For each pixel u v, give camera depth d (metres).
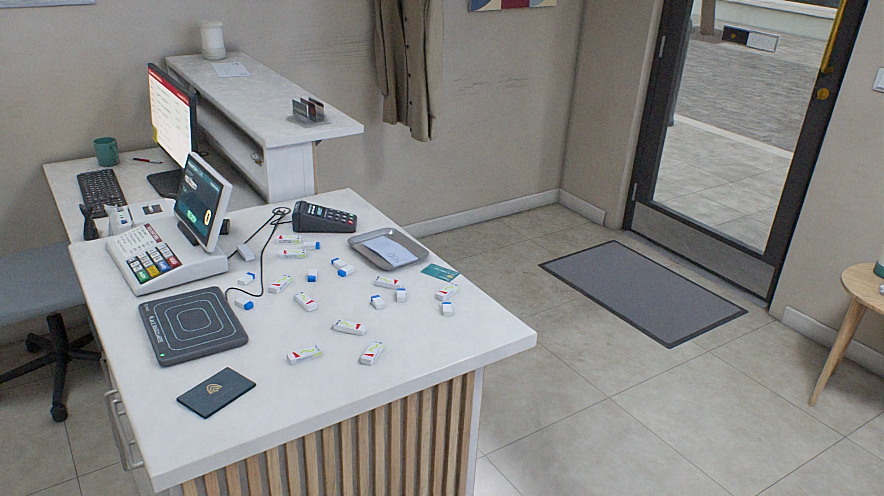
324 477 1.315
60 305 2.306
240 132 2.435
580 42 3.842
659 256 3.707
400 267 1.687
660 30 3.456
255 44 2.877
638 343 2.986
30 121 2.546
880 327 2.808
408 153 3.539
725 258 3.442
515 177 4.030
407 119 3.185
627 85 3.629
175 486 1.141
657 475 2.314
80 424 2.433
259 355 1.358
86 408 2.506
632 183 3.847
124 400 1.232
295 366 1.331
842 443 2.483
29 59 2.462
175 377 1.290
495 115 3.748
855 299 2.399
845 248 2.853
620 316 3.166
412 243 1.778
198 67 2.561
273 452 1.208
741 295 3.373
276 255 1.719
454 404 1.428
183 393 1.240
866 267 2.577
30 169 2.614
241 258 1.700
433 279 1.642
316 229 1.829
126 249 1.656
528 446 2.412
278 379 1.295
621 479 2.293
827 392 2.736
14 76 2.459
